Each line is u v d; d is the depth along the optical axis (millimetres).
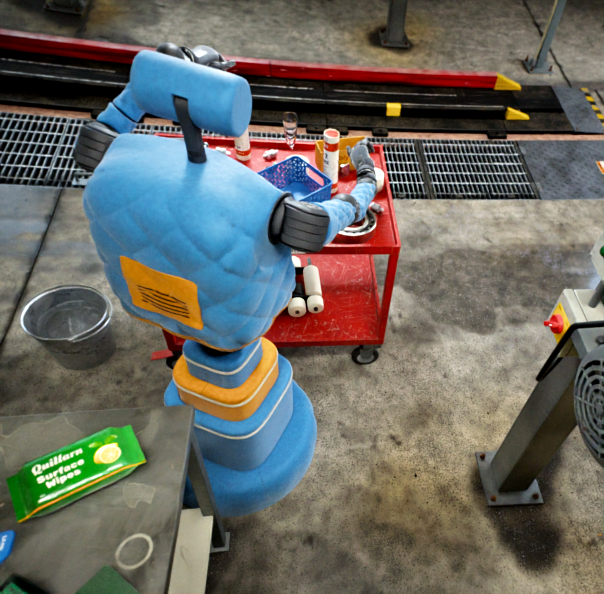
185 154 1238
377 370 2487
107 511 1150
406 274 2896
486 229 3197
